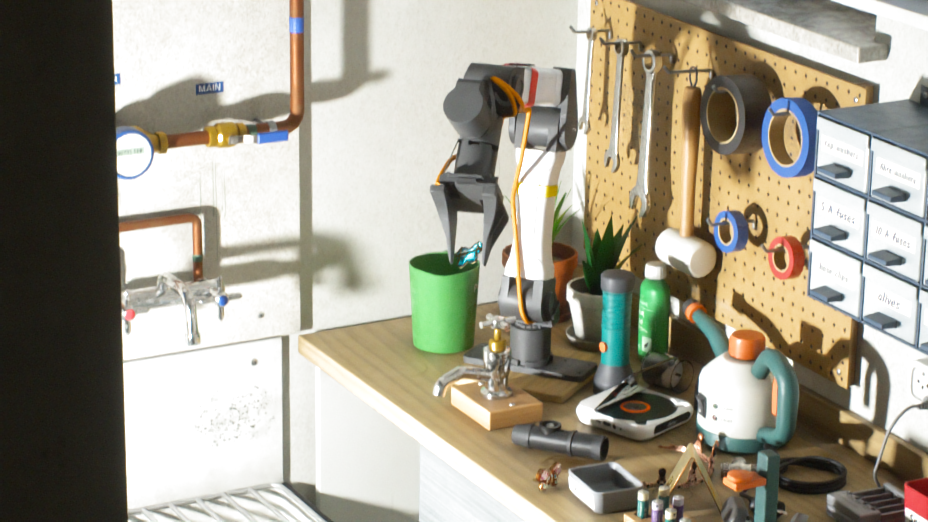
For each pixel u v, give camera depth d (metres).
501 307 3.815
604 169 4.102
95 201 1.450
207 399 4.013
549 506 3.406
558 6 4.132
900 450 3.506
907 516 3.283
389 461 4.174
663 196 3.954
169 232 3.891
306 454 4.144
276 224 3.976
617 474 3.458
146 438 3.980
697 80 3.757
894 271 3.242
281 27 3.884
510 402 3.688
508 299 3.806
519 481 3.486
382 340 4.022
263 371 4.047
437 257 4.022
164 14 3.785
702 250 3.804
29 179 1.427
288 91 3.920
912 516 3.273
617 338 3.766
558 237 4.261
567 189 4.242
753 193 3.730
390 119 4.042
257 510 4.105
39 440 1.476
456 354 3.965
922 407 3.348
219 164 3.899
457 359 3.944
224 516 4.079
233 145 3.824
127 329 3.773
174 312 3.934
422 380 3.854
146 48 3.787
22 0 1.395
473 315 3.975
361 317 4.120
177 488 4.032
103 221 1.456
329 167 4.013
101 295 1.469
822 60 3.570
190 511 4.048
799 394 3.706
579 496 3.416
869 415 3.586
